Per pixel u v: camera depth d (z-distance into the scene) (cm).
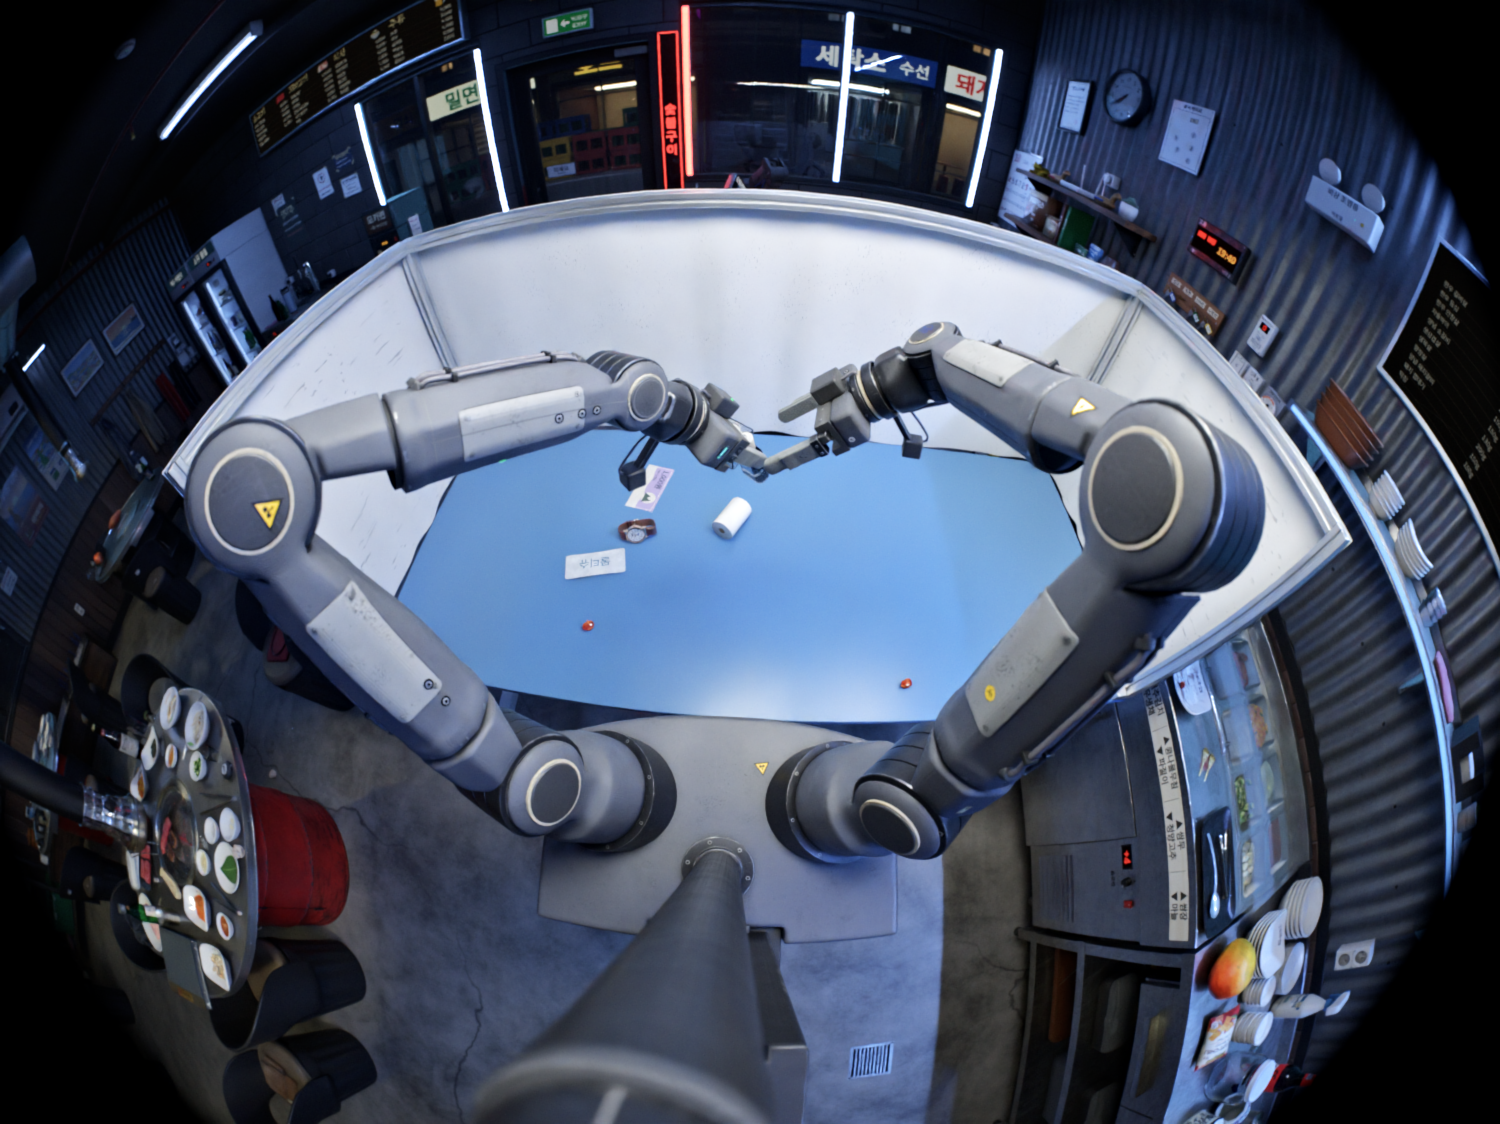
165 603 125.6
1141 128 77.0
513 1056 67.3
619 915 40.8
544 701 150.4
